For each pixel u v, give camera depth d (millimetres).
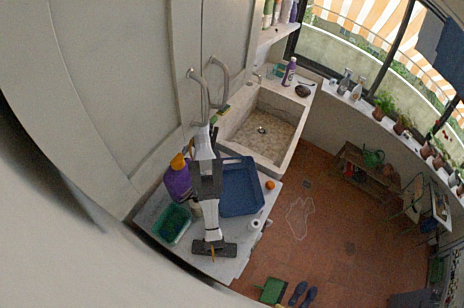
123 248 308
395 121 1344
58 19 72
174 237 751
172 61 257
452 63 251
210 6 241
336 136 1934
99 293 87
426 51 453
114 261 191
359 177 1821
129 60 187
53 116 119
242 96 1331
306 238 1611
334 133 1923
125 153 266
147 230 771
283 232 1642
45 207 124
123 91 207
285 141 1435
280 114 1540
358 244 1556
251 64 557
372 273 1333
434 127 1007
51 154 131
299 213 1763
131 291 140
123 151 260
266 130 1482
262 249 1540
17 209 64
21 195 83
